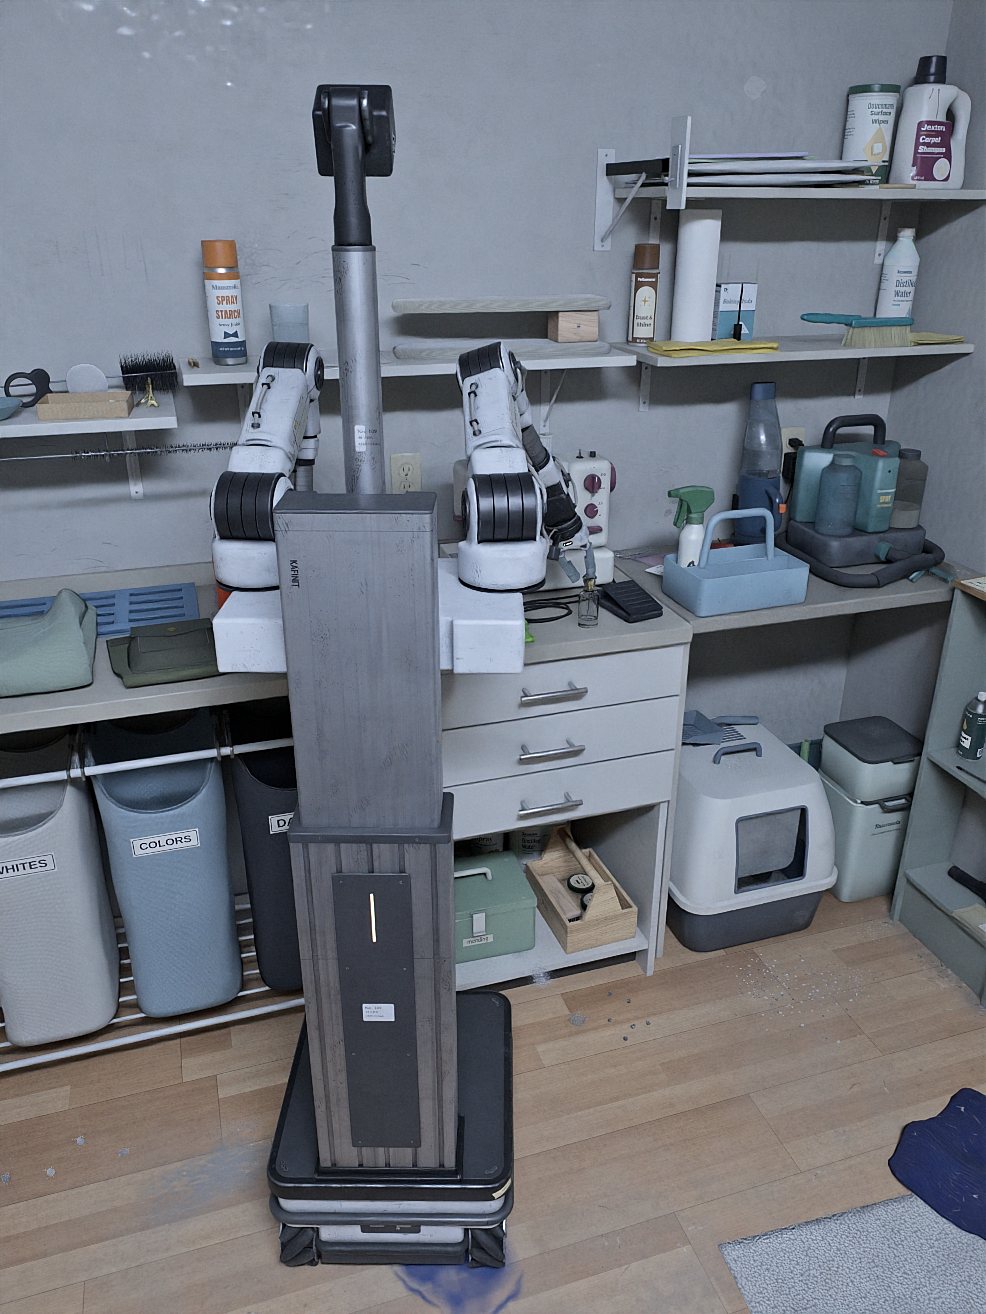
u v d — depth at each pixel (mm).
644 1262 1754
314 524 1201
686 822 2386
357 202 1157
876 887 2662
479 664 1362
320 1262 1752
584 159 2122
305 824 1373
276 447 1451
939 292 2382
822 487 2424
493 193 2092
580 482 2112
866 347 2213
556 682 1977
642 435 2412
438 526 2340
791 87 2199
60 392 1983
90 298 1936
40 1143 1971
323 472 2207
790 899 2469
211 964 2121
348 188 1149
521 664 1363
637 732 2087
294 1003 2176
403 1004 1479
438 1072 1543
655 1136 1992
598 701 2026
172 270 1961
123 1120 2021
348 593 1236
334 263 1189
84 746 1882
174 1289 1707
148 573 2156
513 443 1454
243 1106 2054
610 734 2067
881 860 2622
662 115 2137
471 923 2257
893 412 2583
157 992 2110
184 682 1758
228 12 1827
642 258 2157
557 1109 2050
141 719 2297
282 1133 1702
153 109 1849
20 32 1745
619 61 2068
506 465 1432
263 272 2013
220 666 1366
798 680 2861
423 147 2016
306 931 1429
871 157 2201
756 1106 2059
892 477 2339
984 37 2168
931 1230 1806
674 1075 2132
